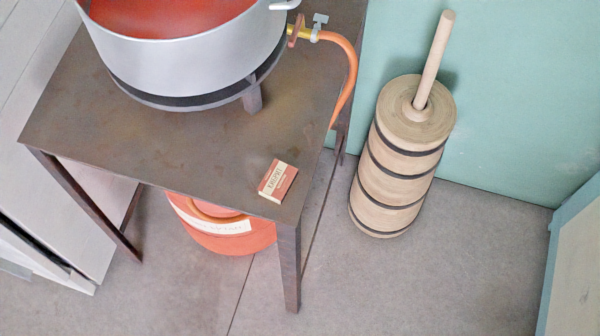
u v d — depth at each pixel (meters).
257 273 1.479
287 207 0.814
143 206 1.554
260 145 0.855
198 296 1.451
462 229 1.533
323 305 1.445
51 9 0.911
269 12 0.715
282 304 1.445
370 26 1.118
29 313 1.418
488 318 1.429
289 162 0.844
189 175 0.833
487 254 1.503
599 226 1.127
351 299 1.452
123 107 0.881
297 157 0.847
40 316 1.415
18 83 0.877
